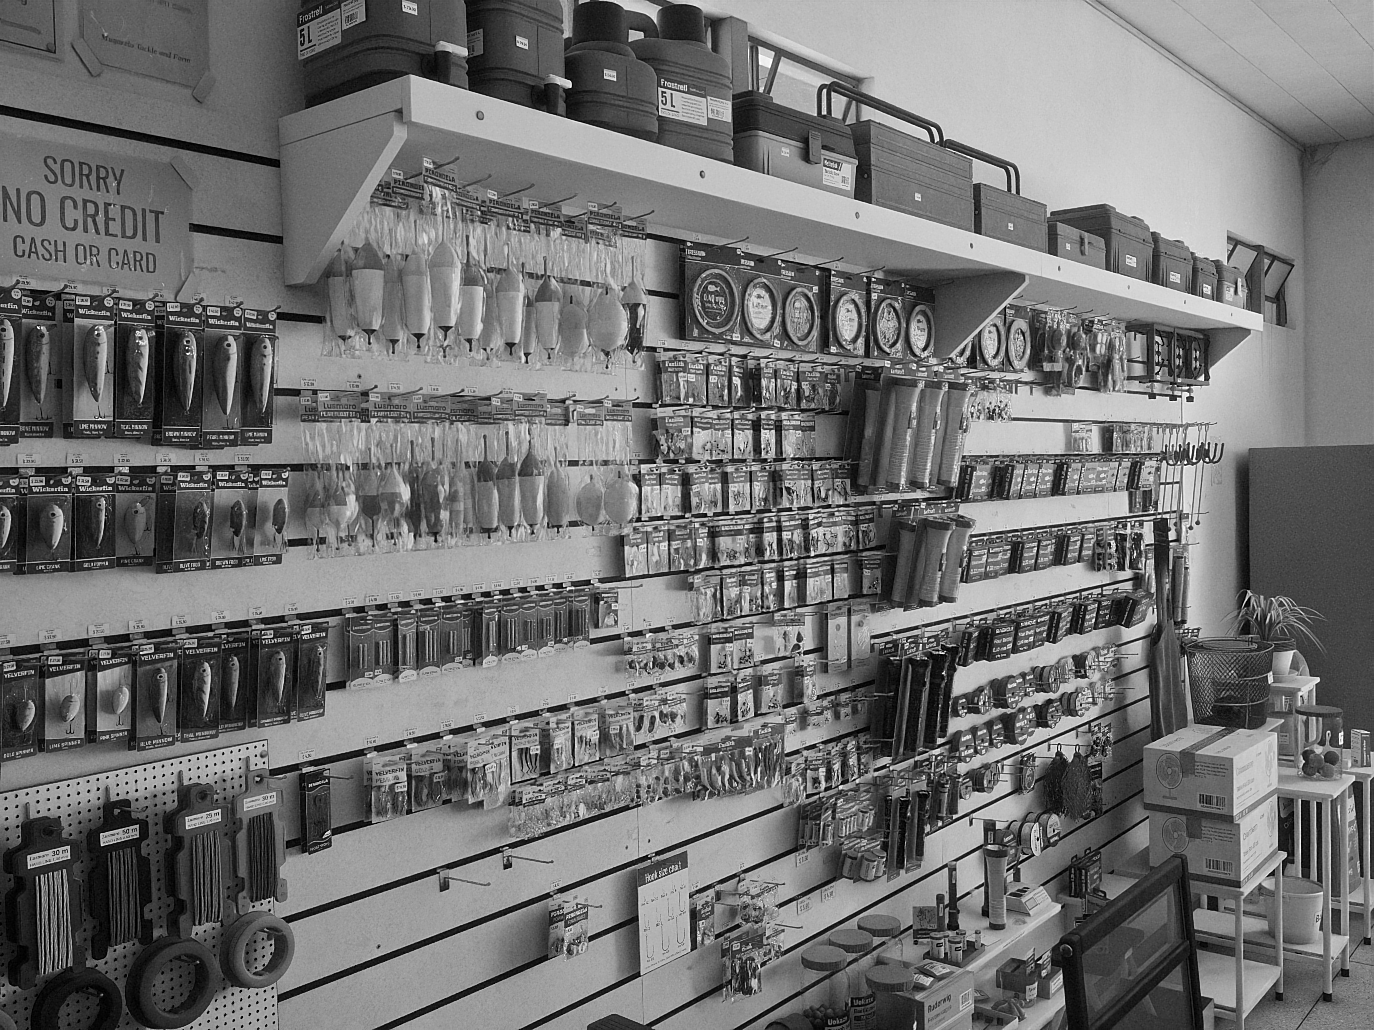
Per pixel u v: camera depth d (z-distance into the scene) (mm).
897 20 3265
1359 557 5216
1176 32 4611
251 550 1801
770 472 2757
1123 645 4455
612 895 2411
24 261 1573
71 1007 1604
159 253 1708
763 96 2368
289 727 1867
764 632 2789
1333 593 5284
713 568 2669
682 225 2518
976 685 3580
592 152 1926
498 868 2186
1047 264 3218
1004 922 3301
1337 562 5269
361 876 1966
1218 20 4496
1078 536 3933
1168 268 4037
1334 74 5168
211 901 1695
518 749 2187
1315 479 5307
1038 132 3936
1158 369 4718
